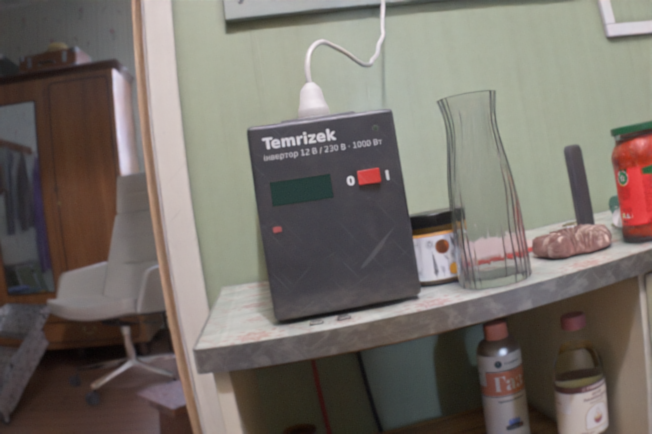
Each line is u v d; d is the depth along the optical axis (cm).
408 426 91.7
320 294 56.6
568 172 81.0
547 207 106.4
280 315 55.4
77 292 290.1
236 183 95.9
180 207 92.0
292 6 100.6
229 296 79.4
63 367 312.3
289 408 91.1
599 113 111.9
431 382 96.7
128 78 408.2
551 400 83.0
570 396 63.0
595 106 112.0
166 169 92.6
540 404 87.0
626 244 66.0
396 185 59.9
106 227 345.9
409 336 52.6
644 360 58.7
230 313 65.8
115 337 334.8
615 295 64.6
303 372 92.8
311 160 58.6
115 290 309.8
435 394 96.4
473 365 98.7
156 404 176.7
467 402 97.3
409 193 101.6
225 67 98.7
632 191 64.8
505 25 110.7
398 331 52.5
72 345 327.2
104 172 351.4
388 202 59.5
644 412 58.3
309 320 56.8
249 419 59.3
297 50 101.7
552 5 113.7
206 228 93.7
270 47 100.9
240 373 61.2
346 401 93.3
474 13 109.8
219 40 99.2
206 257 92.9
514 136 107.3
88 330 331.6
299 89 100.7
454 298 56.6
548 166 107.8
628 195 65.3
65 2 426.6
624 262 58.3
